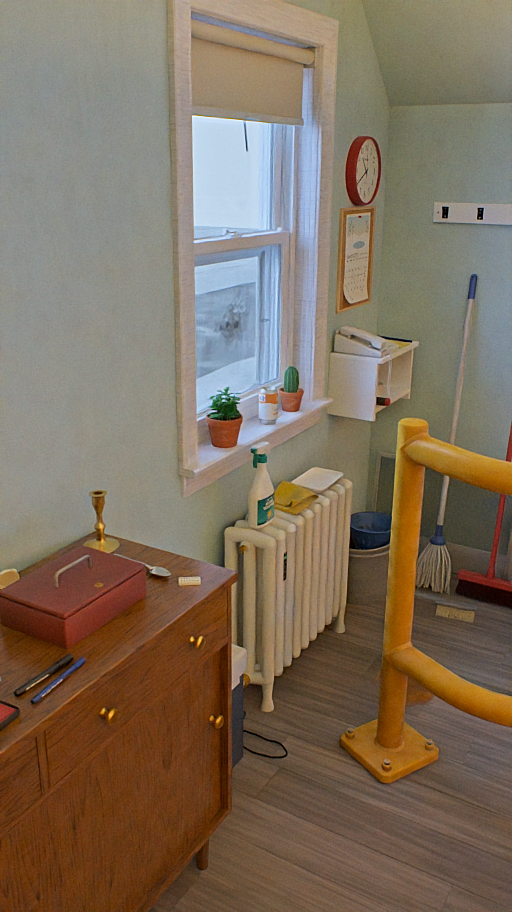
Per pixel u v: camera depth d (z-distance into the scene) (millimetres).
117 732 1578
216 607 1831
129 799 1701
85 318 1937
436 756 2492
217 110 2313
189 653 1764
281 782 2407
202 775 1967
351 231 3120
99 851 1638
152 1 1940
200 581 1805
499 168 3103
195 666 1797
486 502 3519
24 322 1772
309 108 2756
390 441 3668
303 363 3051
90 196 1878
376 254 3396
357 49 2911
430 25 2856
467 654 3053
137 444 2204
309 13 2535
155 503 2327
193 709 1869
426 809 2310
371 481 3777
